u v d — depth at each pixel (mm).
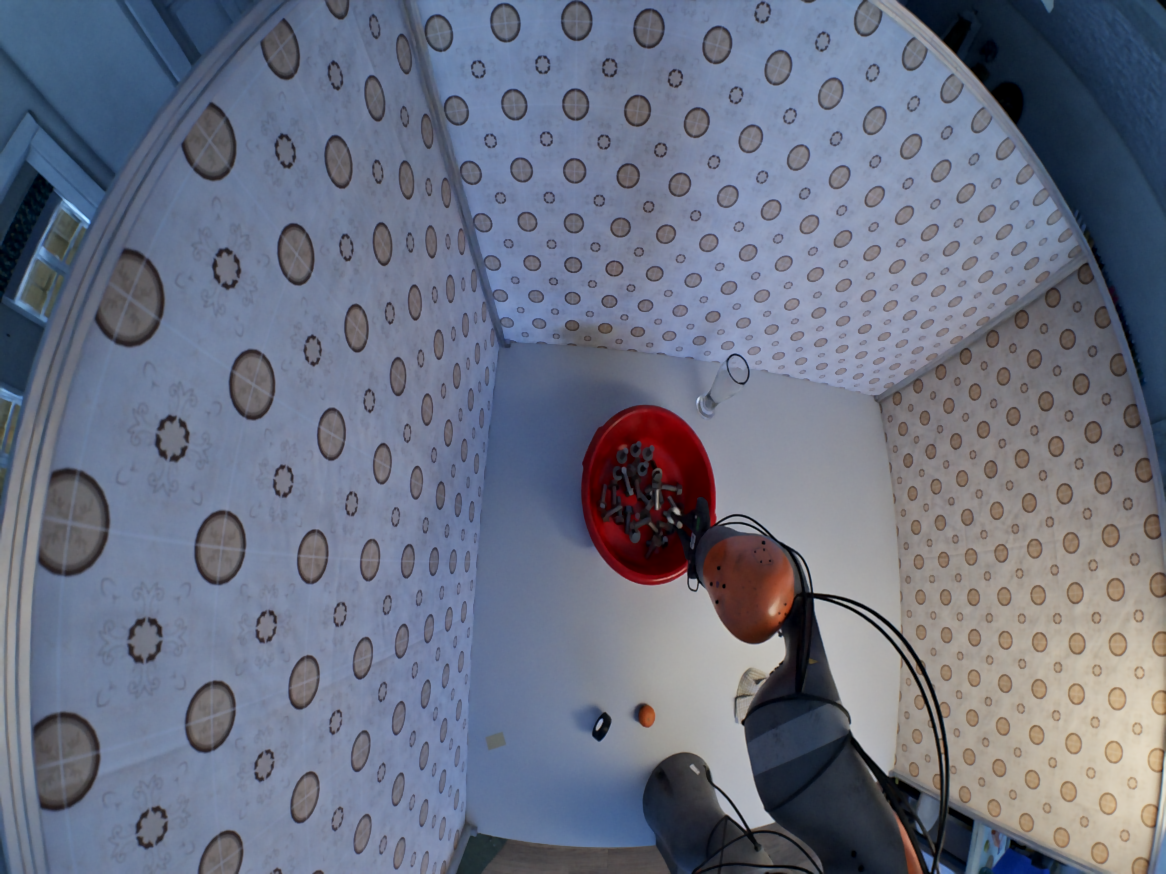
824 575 858
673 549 873
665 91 373
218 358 151
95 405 67
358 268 308
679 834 555
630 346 1008
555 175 527
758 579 356
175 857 70
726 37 287
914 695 673
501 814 725
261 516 199
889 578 841
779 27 252
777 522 901
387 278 371
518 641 840
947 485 659
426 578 548
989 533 486
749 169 450
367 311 337
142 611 92
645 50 328
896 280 528
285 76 151
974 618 501
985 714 392
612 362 1021
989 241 317
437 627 596
